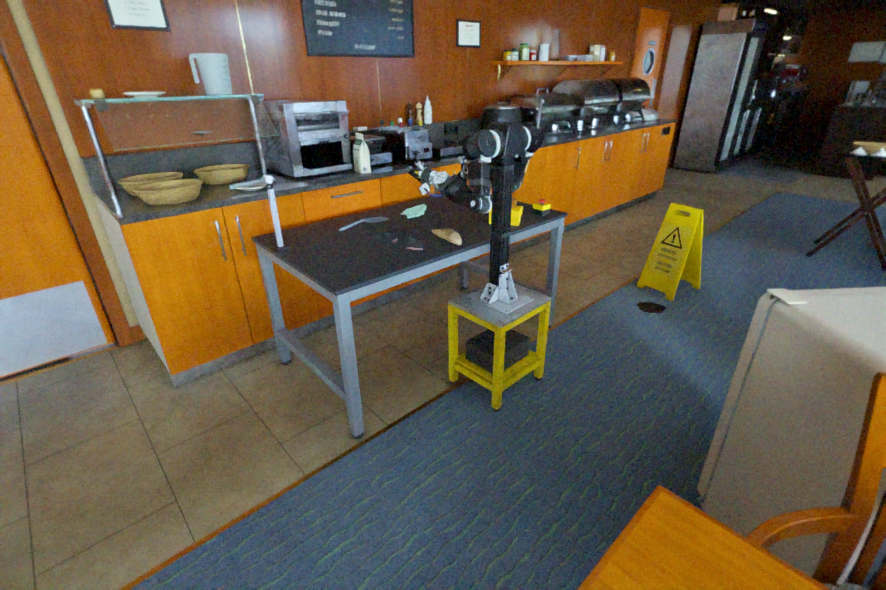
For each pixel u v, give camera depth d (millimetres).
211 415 2070
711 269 3505
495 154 1700
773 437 1256
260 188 2235
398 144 2885
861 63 8423
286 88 2770
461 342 2601
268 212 2245
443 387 2231
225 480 1738
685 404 2099
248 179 2467
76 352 2518
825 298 1222
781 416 1225
